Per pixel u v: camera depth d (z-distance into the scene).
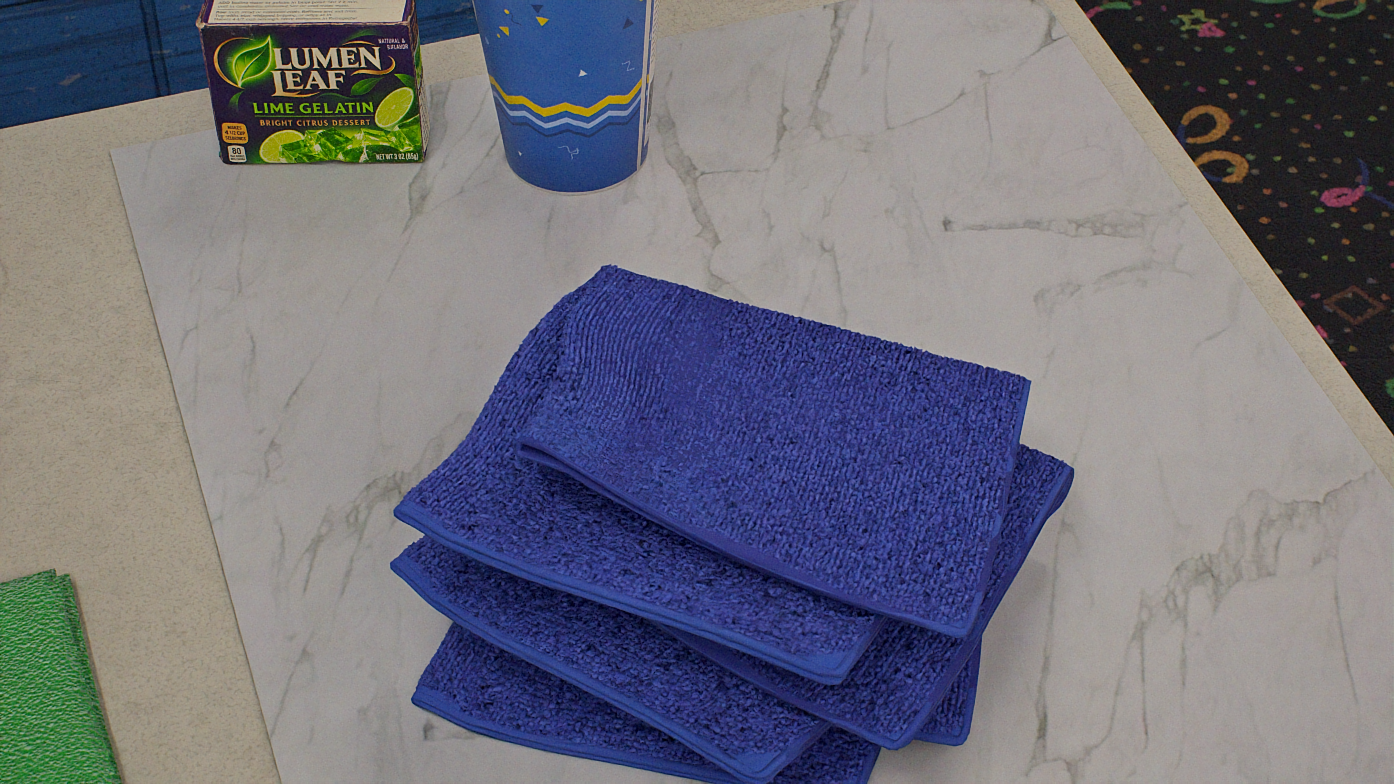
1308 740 0.982
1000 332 1.142
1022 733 0.988
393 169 1.230
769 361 1.035
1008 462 1.001
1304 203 2.796
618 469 0.955
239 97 1.210
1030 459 1.034
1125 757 0.979
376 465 1.095
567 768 0.981
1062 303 1.154
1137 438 1.095
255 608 1.041
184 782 0.983
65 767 0.975
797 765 0.971
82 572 1.058
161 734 0.999
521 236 1.194
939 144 1.233
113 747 0.995
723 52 1.287
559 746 0.982
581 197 1.212
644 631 0.970
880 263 1.175
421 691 0.999
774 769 0.920
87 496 1.088
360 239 1.196
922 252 1.180
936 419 1.018
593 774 0.979
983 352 1.133
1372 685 1.000
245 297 1.170
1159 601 1.032
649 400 1.002
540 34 1.150
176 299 1.170
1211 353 1.129
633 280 1.069
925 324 1.147
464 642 1.015
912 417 1.016
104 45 2.426
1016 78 1.267
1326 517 1.061
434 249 1.189
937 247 1.182
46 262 1.192
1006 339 1.139
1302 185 2.817
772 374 1.030
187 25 2.438
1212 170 2.838
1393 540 1.051
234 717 1.004
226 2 1.198
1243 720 0.990
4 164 1.242
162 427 1.115
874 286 1.165
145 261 1.189
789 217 1.199
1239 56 2.977
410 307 1.163
